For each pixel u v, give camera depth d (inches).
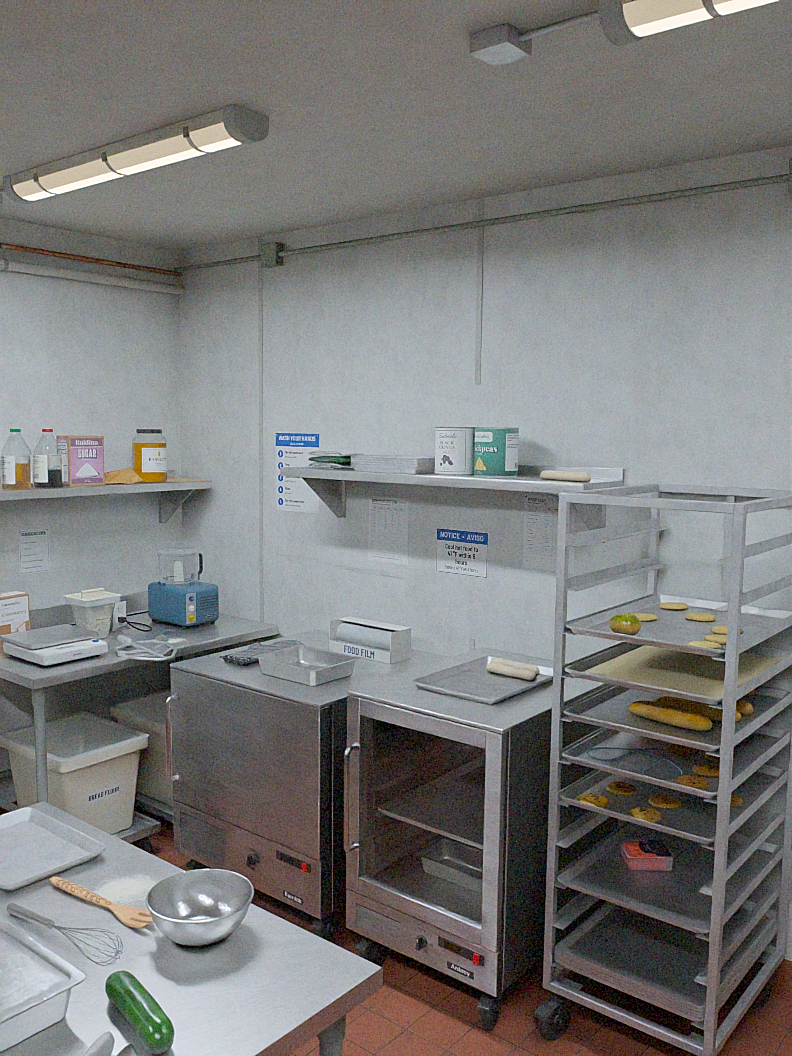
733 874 110.28
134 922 68.01
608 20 71.38
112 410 173.45
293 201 140.87
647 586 123.76
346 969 63.10
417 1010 114.81
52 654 139.26
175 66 87.67
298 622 169.11
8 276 155.63
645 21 70.60
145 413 179.23
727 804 93.70
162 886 69.02
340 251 155.58
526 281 133.67
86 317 167.65
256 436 172.22
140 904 71.28
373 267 151.37
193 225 158.78
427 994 118.09
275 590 172.30
